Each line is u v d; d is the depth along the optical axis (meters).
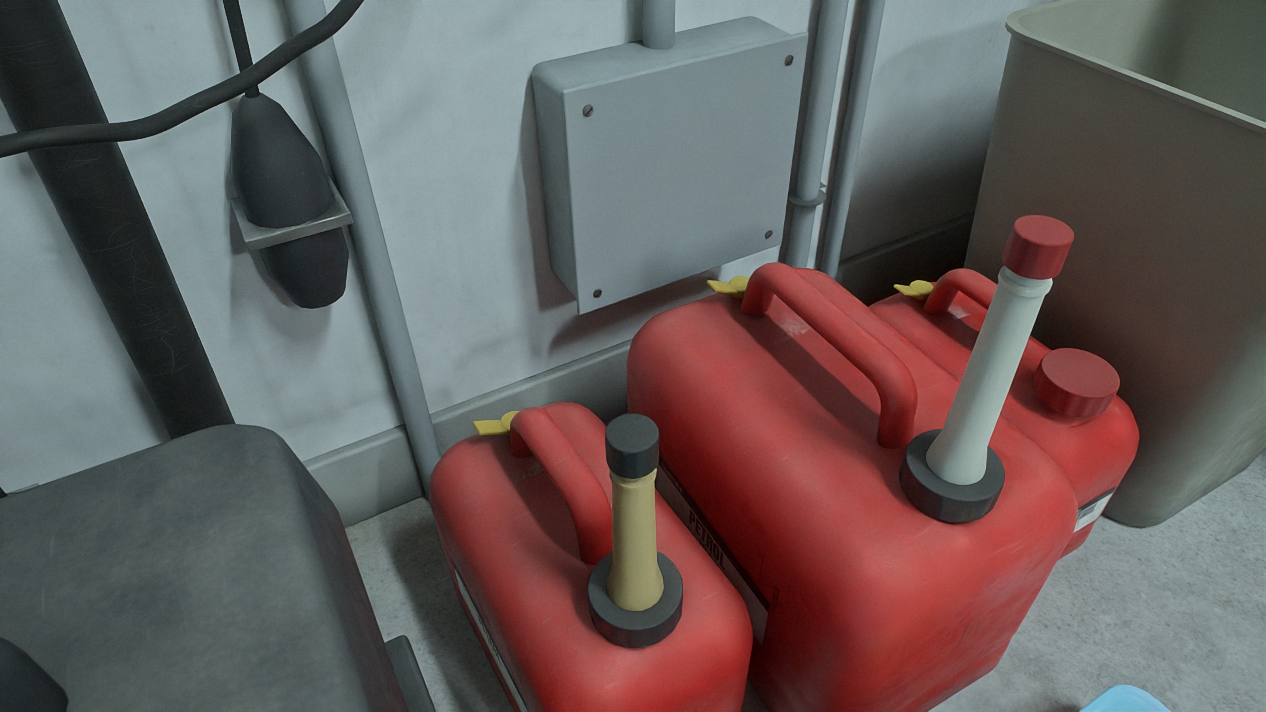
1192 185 0.549
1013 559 0.477
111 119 0.465
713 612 0.480
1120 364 0.654
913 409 0.492
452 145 0.580
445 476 0.568
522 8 0.547
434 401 0.713
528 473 0.557
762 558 0.514
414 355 0.650
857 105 0.733
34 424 0.547
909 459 0.470
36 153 0.423
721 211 0.657
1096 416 0.601
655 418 0.605
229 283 0.557
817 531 0.469
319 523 0.282
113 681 0.223
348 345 0.634
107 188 0.444
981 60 0.810
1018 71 0.635
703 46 0.586
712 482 0.546
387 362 0.663
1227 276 0.551
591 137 0.554
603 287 0.641
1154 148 0.562
